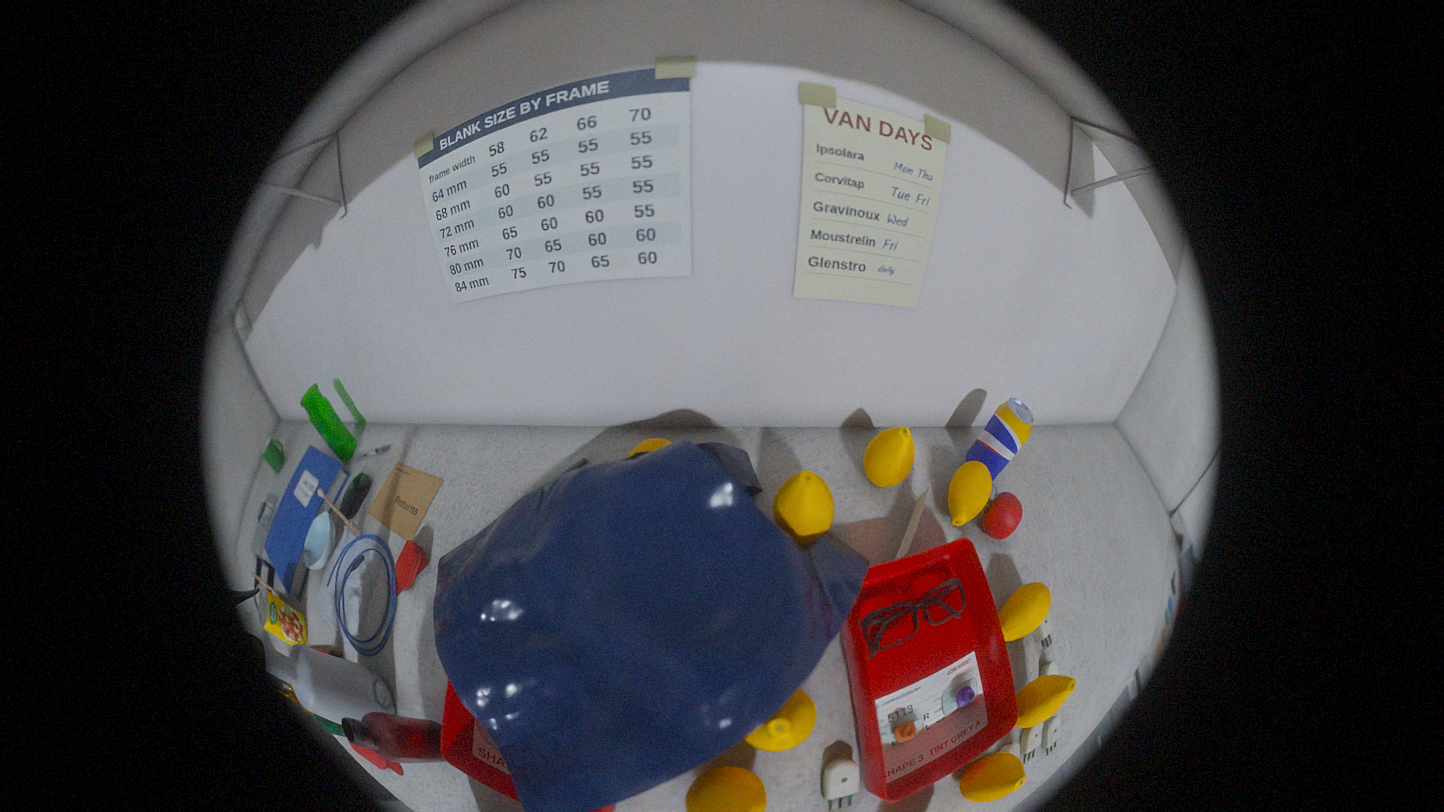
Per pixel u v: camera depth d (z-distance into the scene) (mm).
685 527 237
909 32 86
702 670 165
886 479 338
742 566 223
